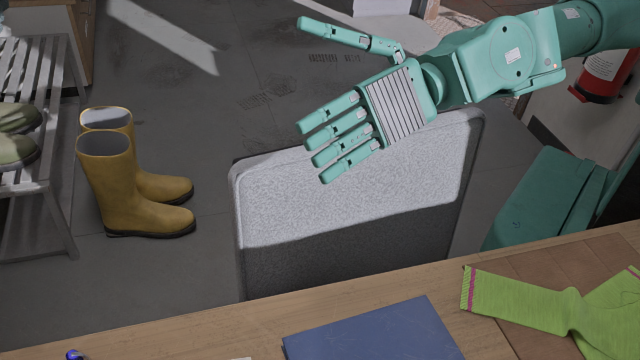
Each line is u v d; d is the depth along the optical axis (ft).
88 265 5.191
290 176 2.224
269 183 2.196
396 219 2.758
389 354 2.039
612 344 2.194
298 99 7.728
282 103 7.615
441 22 10.155
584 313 2.276
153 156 6.505
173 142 6.743
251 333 2.138
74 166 6.169
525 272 2.479
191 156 6.563
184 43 8.721
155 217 5.347
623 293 2.379
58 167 6.200
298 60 8.598
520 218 4.435
